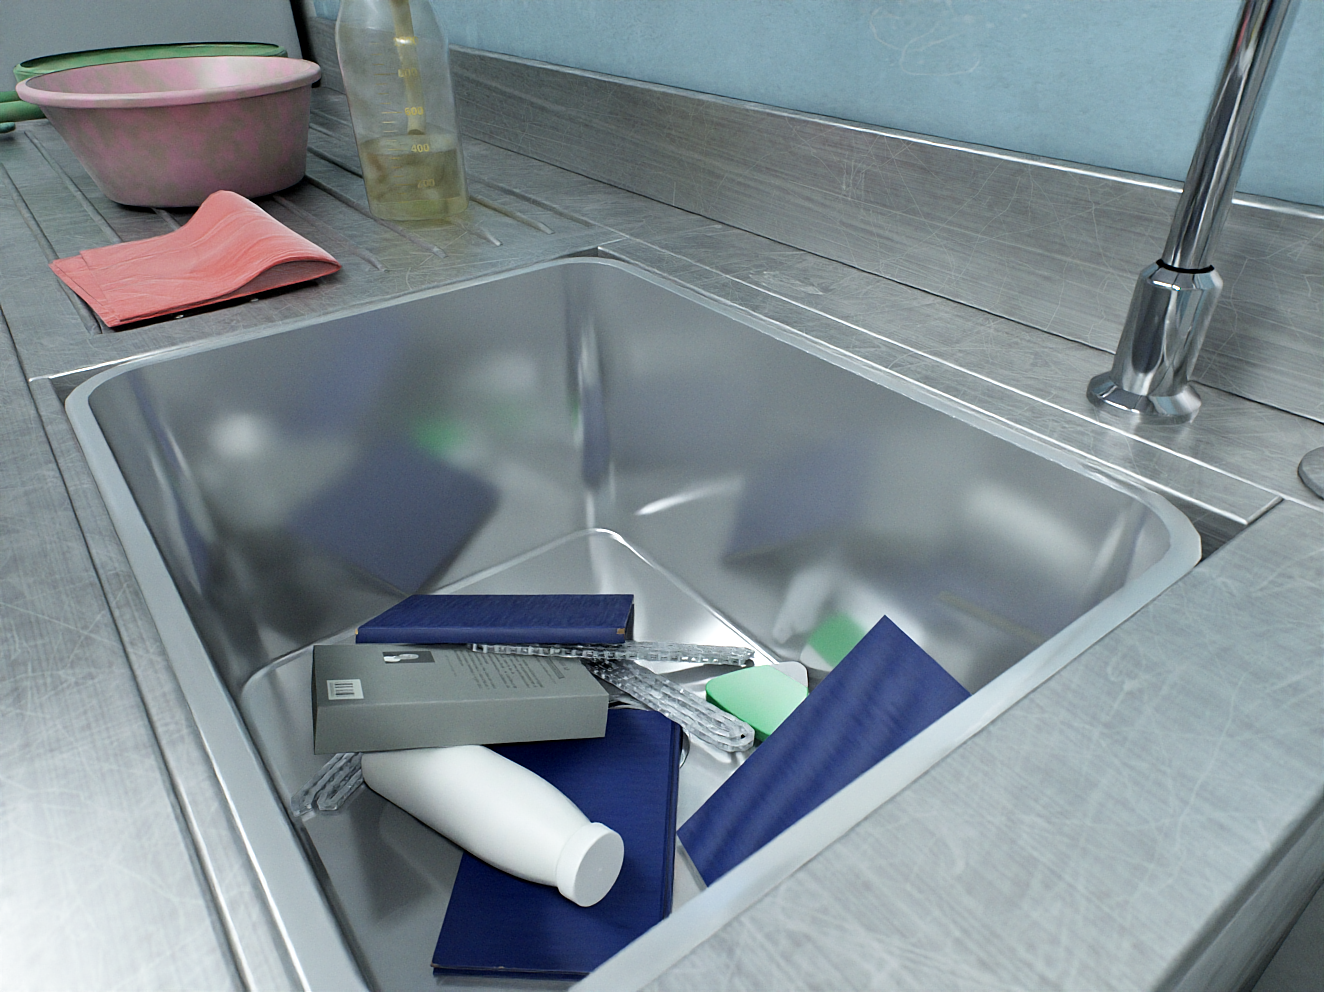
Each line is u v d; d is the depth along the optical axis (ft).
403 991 1.587
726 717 2.045
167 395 1.884
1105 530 1.418
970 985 0.737
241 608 2.174
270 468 2.081
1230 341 1.578
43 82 2.838
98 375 1.793
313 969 0.769
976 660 1.725
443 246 2.498
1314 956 1.931
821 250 2.287
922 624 1.812
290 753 2.044
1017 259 1.852
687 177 2.616
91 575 1.226
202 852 0.858
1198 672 1.031
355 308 2.081
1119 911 0.789
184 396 1.905
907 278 2.097
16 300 2.187
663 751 1.982
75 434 1.591
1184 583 1.166
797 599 2.124
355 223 2.703
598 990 0.748
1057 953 0.758
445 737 1.765
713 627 2.376
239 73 3.222
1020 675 1.045
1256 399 1.578
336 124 4.024
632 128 2.748
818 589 2.048
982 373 1.704
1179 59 1.531
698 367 2.155
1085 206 1.700
